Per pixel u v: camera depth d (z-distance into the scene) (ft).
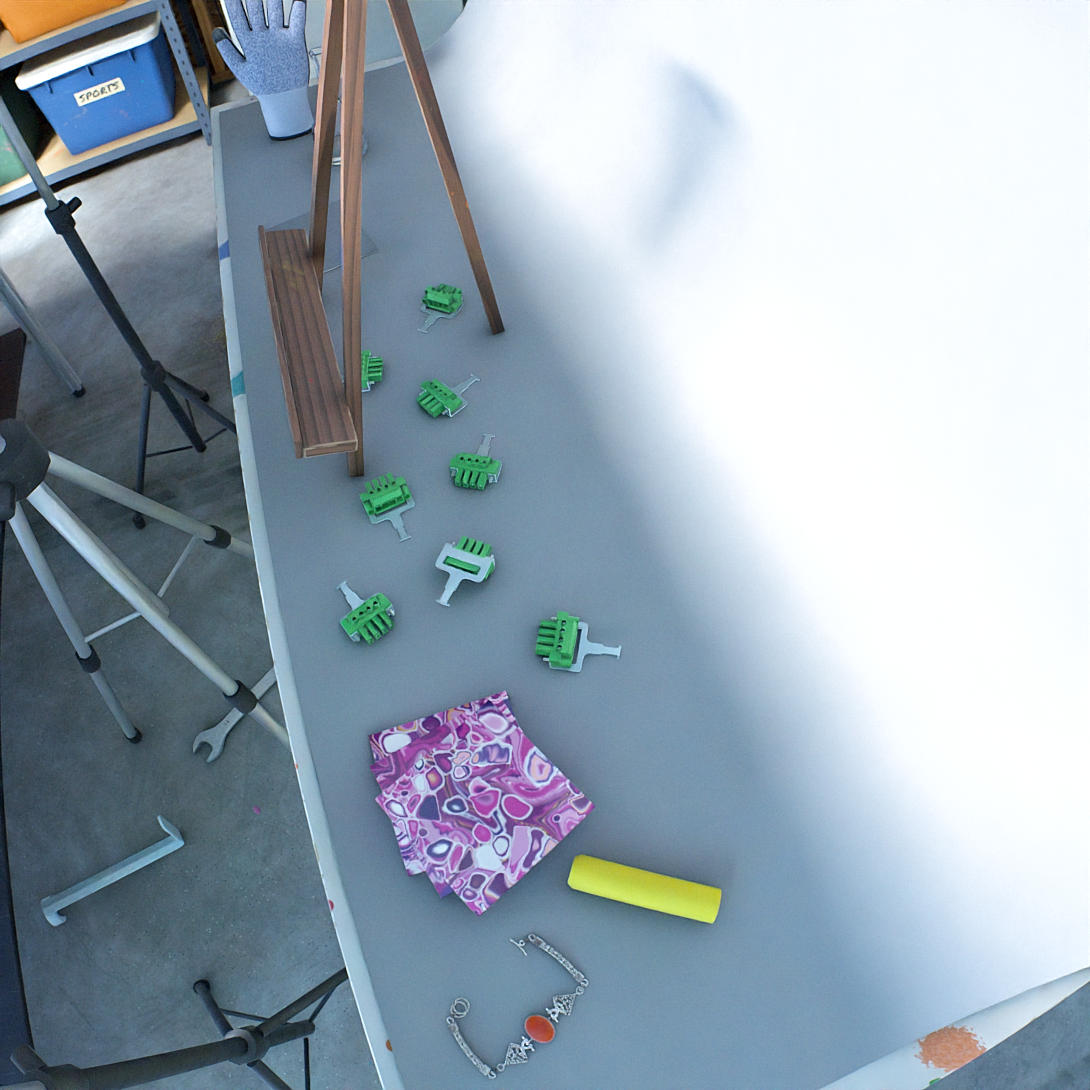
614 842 1.519
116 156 6.526
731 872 1.473
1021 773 1.276
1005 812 1.296
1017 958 1.215
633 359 2.129
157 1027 2.956
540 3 2.552
